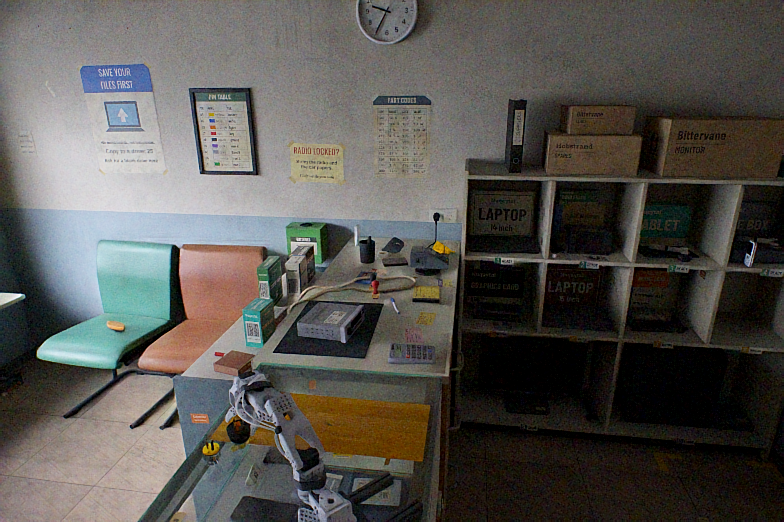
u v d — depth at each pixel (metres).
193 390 1.622
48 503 2.250
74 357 2.587
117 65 2.745
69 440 2.652
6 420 2.816
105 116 2.852
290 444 0.933
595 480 2.364
